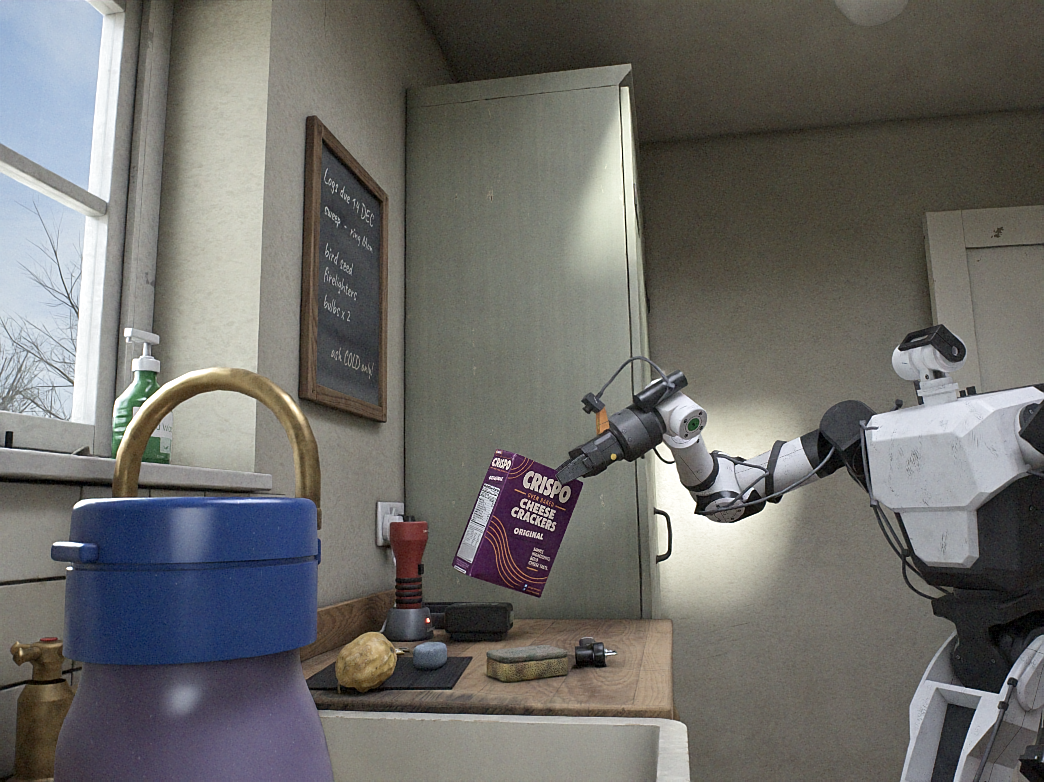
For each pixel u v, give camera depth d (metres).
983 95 2.534
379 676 0.975
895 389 2.575
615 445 1.396
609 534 1.660
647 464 1.777
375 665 0.970
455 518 1.722
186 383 0.762
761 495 1.578
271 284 1.202
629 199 1.762
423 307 1.807
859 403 1.501
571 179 1.791
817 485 2.574
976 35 2.204
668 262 2.769
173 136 1.233
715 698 2.531
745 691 2.519
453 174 1.843
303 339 1.284
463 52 2.260
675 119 2.677
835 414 1.520
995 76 2.419
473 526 1.328
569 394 1.719
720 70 2.378
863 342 2.615
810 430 2.603
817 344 2.640
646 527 1.651
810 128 2.752
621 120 1.794
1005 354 2.357
